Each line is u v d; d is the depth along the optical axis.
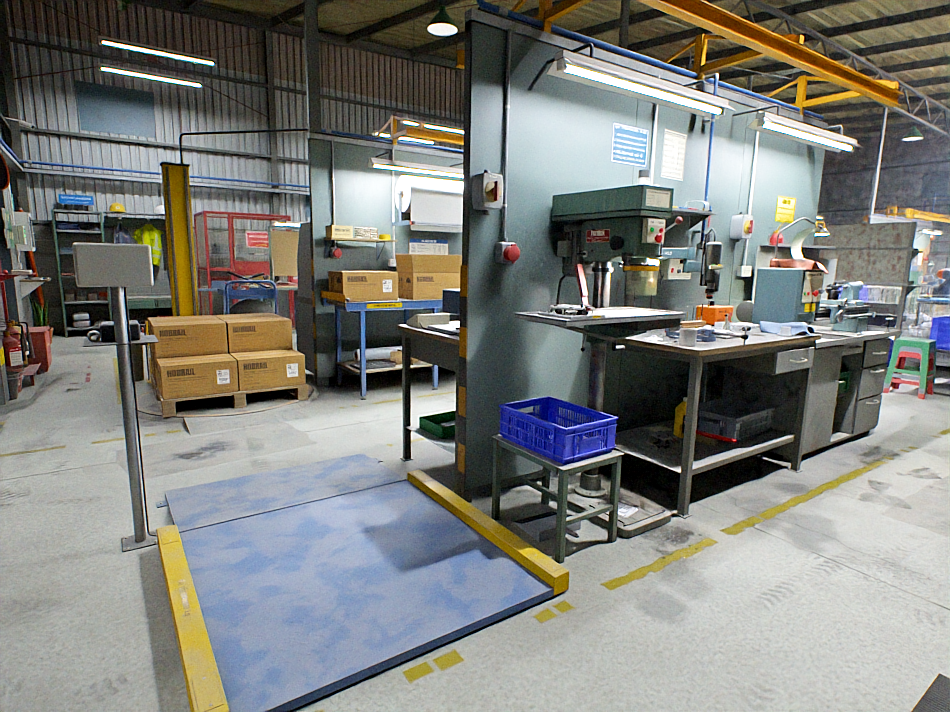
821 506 2.886
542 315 2.362
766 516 2.758
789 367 3.073
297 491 2.874
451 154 5.772
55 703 1.538
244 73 9.330
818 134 3.513
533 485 2.651
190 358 4.399
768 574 2.244
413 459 3.446
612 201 2.485
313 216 5.067
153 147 8.770
